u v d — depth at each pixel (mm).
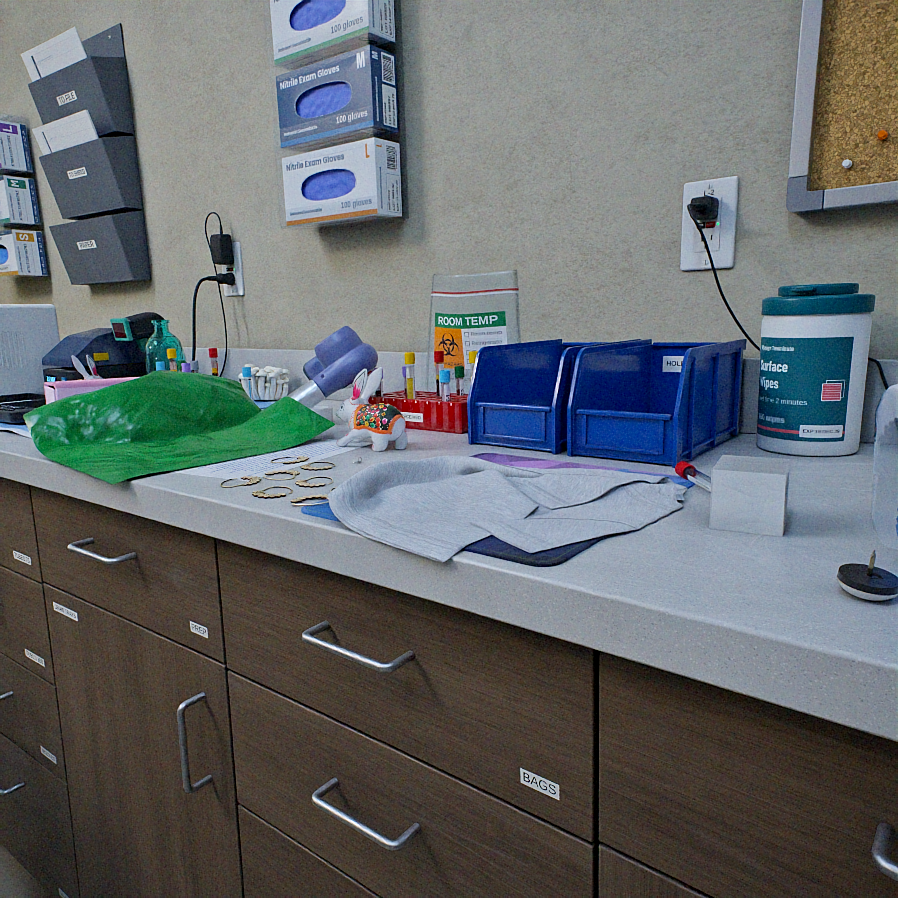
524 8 1083
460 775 579
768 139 909
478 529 562
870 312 798
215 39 1522
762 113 909
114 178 1733
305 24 1268
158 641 856
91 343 1534
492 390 960
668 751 460
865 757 389
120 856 1017
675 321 1016
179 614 816
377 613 610
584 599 452
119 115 1727
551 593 467
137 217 1781
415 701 598
